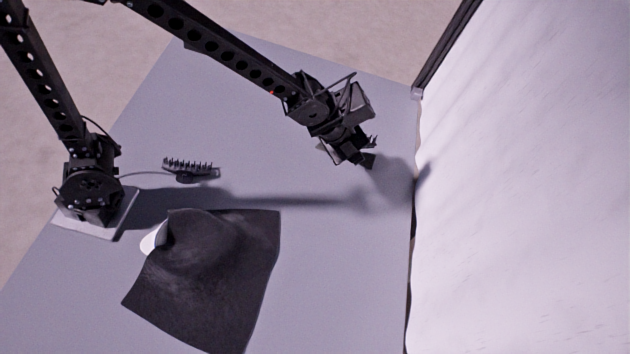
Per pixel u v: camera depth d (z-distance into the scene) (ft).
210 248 2.407
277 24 8.178
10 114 5.750
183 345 2.279
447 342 2.096
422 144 3.429
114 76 6.535
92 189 2.187
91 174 2.065
